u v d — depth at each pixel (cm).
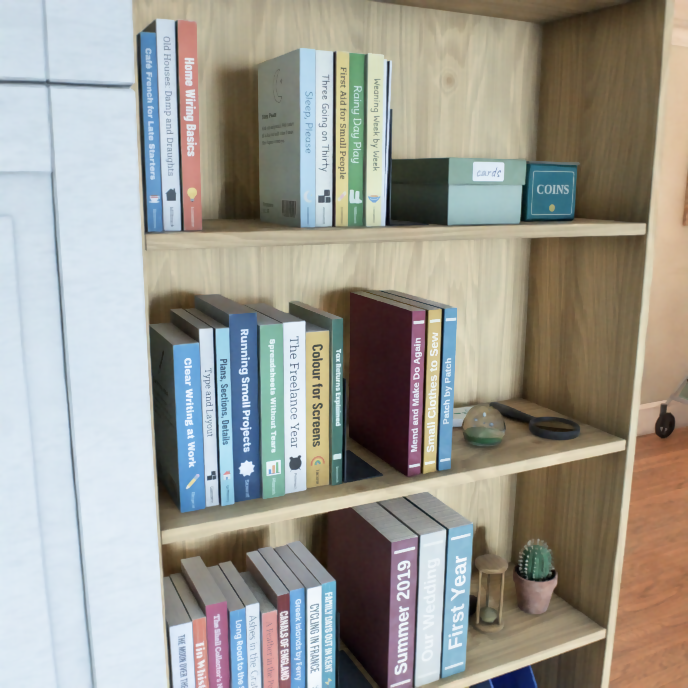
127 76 54.4
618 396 122.6
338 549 123.7
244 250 114.5
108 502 60.2
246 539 124.8
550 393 137.7
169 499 97.8
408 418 104.1
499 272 136.8
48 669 60.9
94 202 55.1
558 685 142.5
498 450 116.6
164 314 111.0
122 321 57.8
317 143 92.4
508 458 113.3
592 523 130.6
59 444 58.2
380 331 109.2
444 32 122.1
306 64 89.3
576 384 131.3
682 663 243.4
